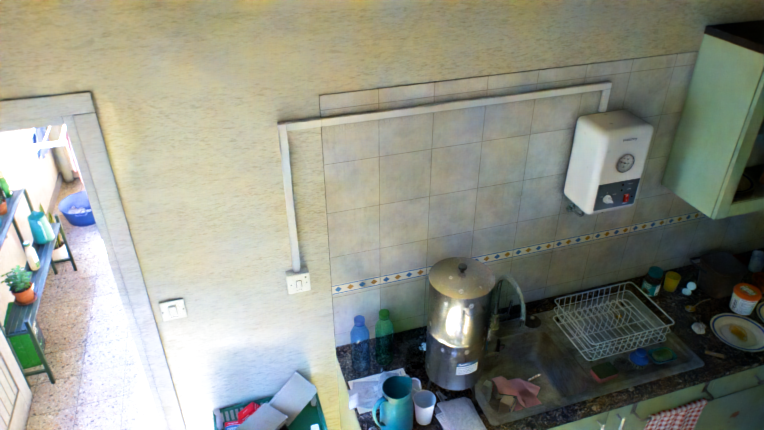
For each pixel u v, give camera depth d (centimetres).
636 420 243.9
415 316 253.6
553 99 217.1
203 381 236.6
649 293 279.4
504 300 266.1
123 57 165.1
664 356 246.0
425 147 210.5
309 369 251.7
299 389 247.0
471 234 239.1
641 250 277.9
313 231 215.5
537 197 239.8
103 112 171.1
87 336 384.0
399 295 244.2
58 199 530.0
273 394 252.8
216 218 200.4
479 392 233.5
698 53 227.0
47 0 152.4
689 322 267.5
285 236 212.8
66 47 159.4
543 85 212.5
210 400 243.2
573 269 269.8
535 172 232.6
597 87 218.3
